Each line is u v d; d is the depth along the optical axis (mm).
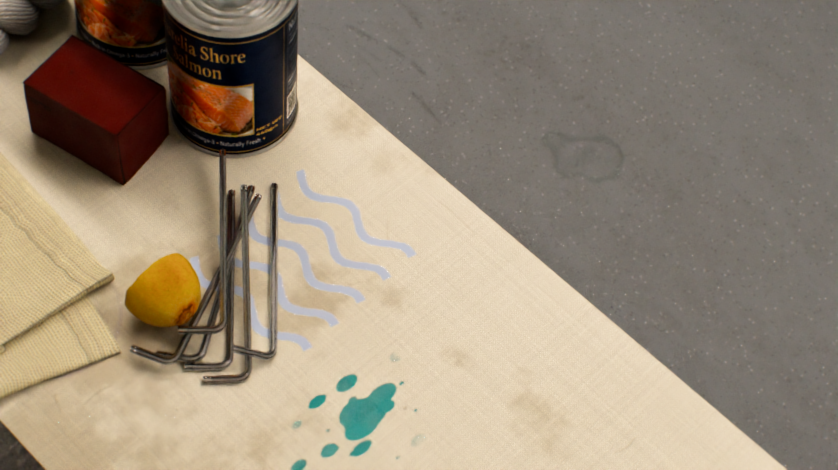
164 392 947
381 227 1026
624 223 2111
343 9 2297
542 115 2208
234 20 965
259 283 995
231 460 924
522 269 1014
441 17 2301
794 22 2341
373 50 2256
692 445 950
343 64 2238
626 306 2036
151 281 943
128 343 965
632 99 2235
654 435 952
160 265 948
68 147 1036
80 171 1036
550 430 949
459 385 963
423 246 1020
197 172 1041
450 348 977
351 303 991
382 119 2185
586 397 964
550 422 952
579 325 993
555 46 2283
